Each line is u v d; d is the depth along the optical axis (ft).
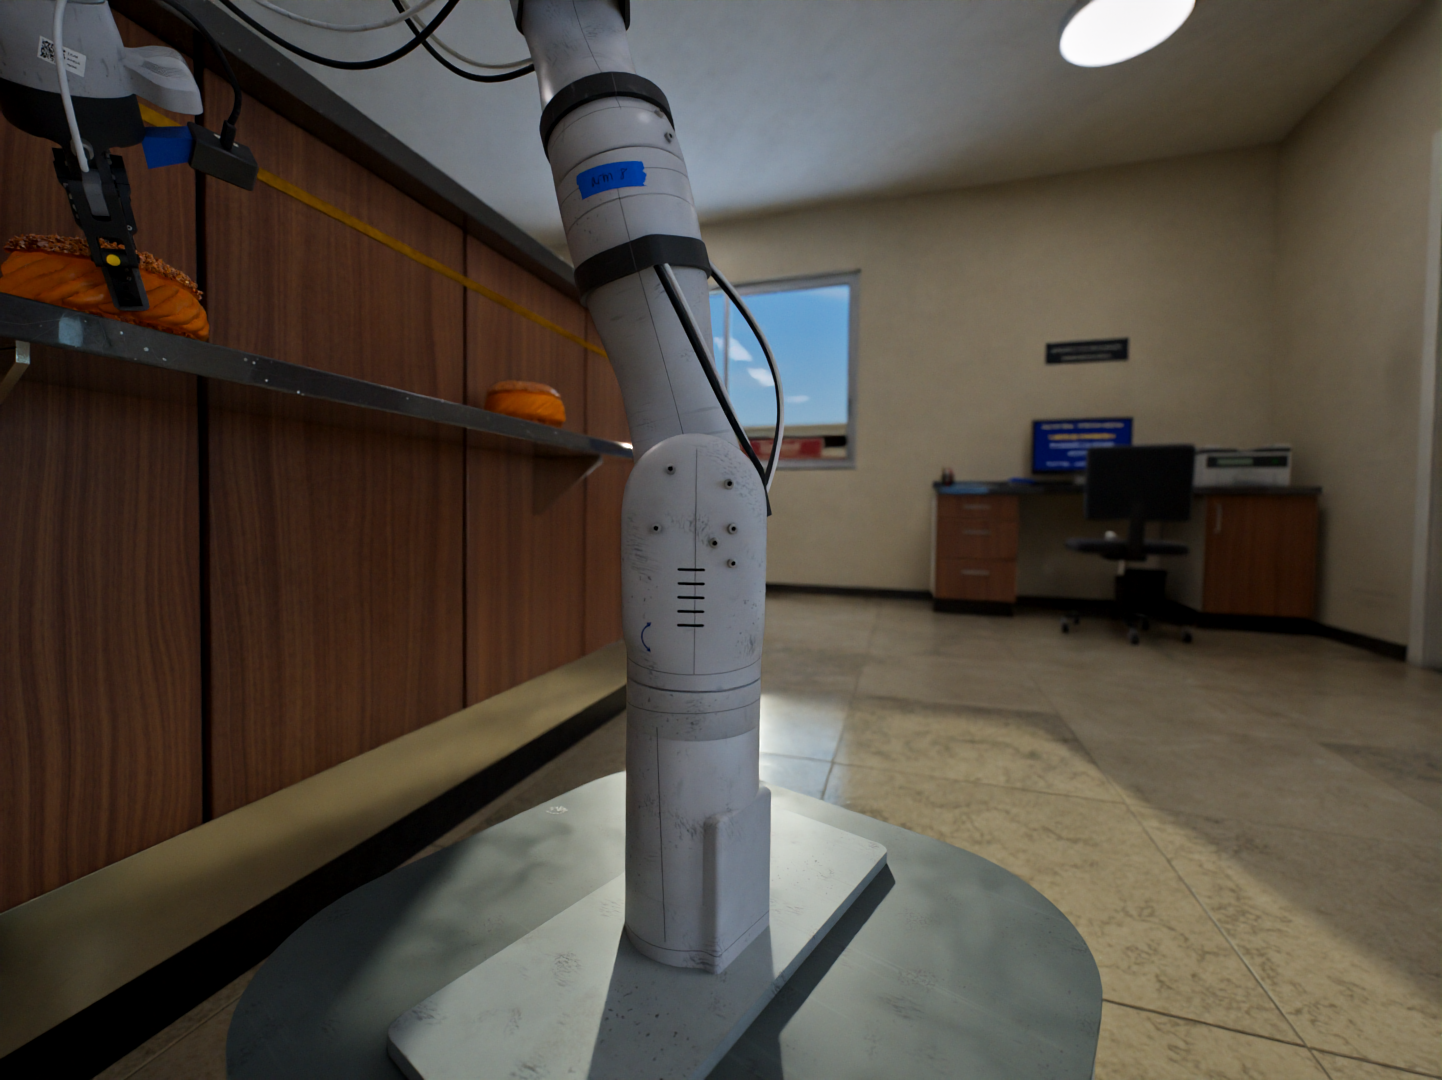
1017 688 6.806
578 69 1.330
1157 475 8.987
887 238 13.690
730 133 11.401
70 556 1.893
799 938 1.320
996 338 13.033
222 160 1.590
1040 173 12.605
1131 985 2.518
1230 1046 2.233
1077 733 5.424
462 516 3.551
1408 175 8.437
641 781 1.263
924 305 13.475
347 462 2.817
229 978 2.462
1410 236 8.381
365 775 2.936
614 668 5.425
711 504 1.197
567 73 1.335
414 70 9.861
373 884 1.543
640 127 1.240
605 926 1.350
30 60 1.280
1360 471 9.214
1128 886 3.191
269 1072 1.028
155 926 2.121
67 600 1.888
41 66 1.291
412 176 2.947
